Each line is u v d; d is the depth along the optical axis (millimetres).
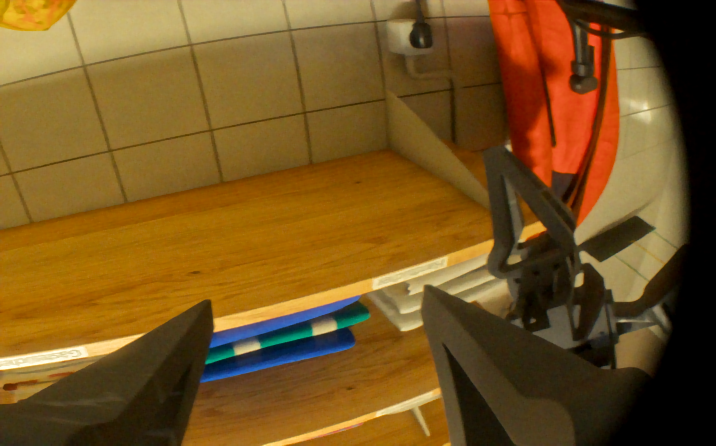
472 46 683
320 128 745
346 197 643
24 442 61
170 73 687
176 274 564
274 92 711
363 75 705
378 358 709
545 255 181
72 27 642
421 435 780
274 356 586
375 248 518
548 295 182
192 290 529
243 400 707
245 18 652
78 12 632
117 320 506
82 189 765
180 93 703
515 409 54
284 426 637
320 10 649
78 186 762
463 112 746
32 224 777
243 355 600
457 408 79
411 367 666
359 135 756
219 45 670
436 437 760
